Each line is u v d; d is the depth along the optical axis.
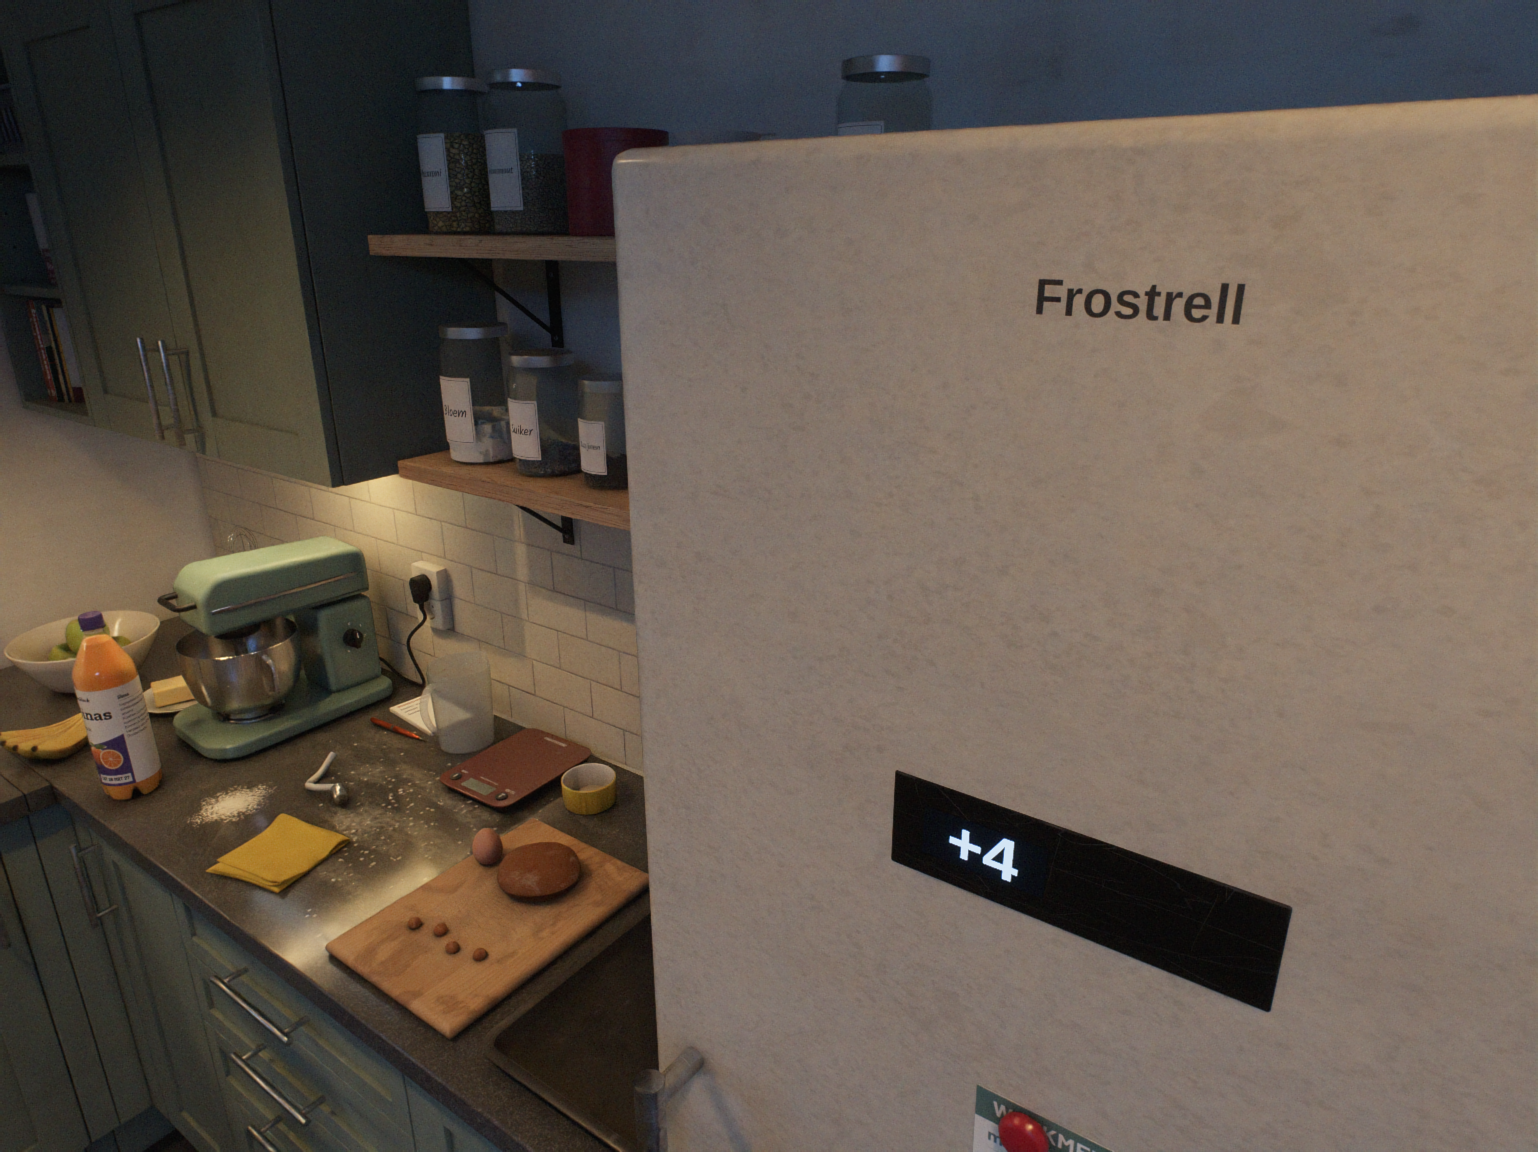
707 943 0.687
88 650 1.561
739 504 0.559
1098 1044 0.517
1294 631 0.404
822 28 1.146
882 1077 0.621
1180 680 0.437
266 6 1.235
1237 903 0.449
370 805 1.622
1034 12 1.007
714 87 1.253
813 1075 0.660
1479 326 0.341
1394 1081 0.431
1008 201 0.423
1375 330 0.359
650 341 0.564
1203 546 0.416
